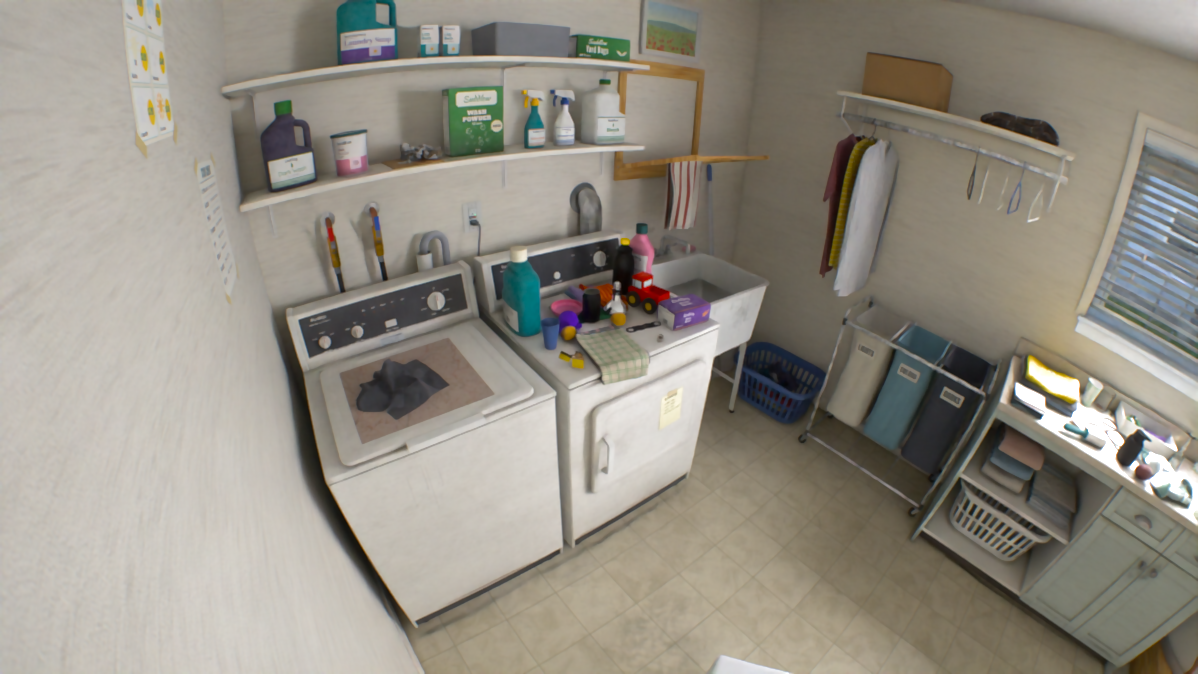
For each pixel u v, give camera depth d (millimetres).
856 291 2302
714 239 2753
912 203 1884
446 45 1184
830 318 2492
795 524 1936
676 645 1440
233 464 465
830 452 2359
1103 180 1085
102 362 204
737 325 2195
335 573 829
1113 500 951
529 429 1302
